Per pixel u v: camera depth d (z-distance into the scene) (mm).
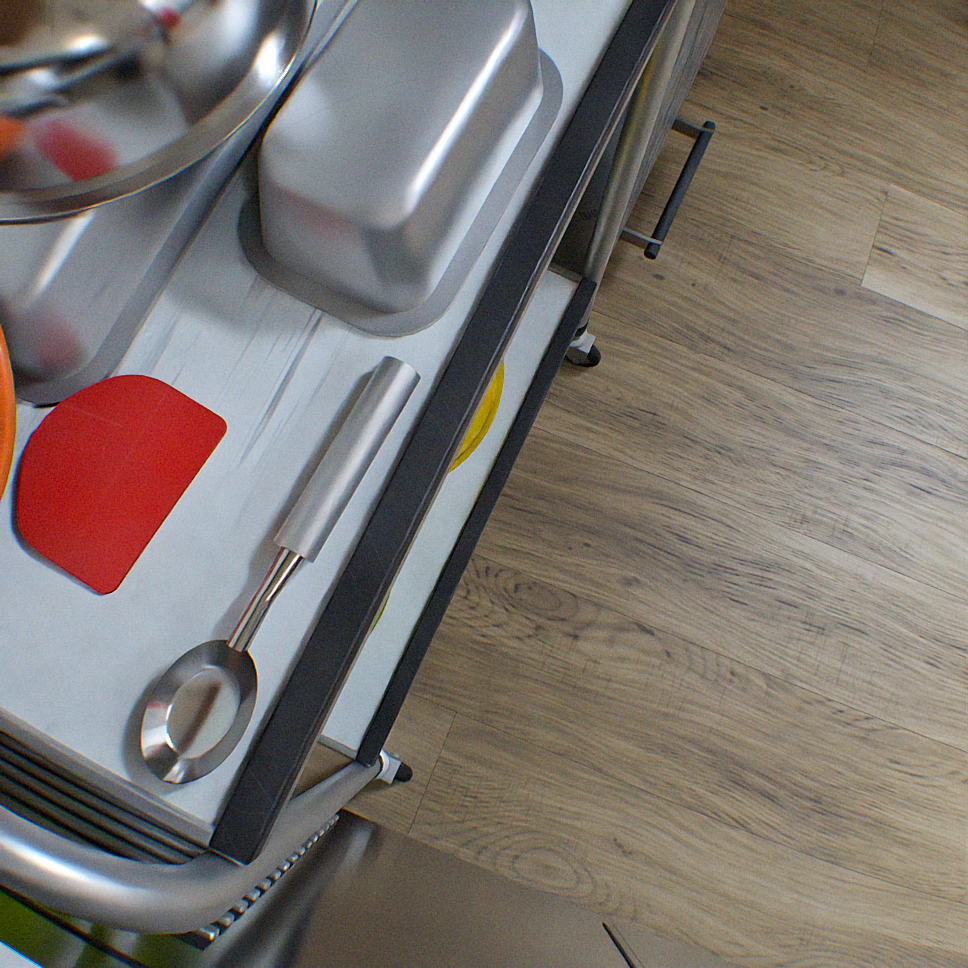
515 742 1081
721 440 1193
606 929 836
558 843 1054
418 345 399
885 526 1174
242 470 380
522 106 408
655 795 1074
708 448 1189
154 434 378
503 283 401
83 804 524
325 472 363
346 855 712
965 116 1355
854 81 1355
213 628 363
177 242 401
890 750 1100
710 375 1216
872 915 1046
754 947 1032
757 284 1254
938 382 1231
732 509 1169
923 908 1050
